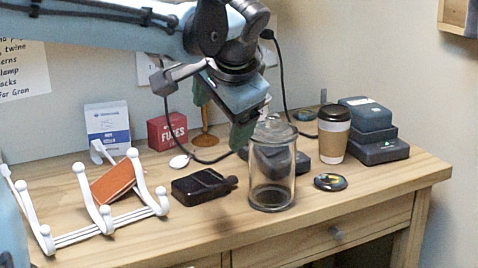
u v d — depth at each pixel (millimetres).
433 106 1084
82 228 792
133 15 405
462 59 984
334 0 1242
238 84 616
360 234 978
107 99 1078
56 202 888
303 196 902
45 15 338
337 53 1300
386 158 1001
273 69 1233
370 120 1010
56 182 956
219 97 646
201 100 746
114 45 409
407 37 1115
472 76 970
